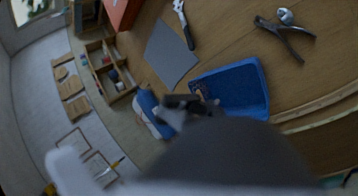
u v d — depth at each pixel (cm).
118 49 230.2
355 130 34.2
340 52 15.3
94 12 168.2
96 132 164.8
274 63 33.6
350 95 15.7
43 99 105.6
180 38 51.6
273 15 26.2
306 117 32.2
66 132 126.3
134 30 68.7
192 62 54.4
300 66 27.9
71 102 144.7
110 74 191.5
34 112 85.0
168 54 61.0
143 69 82.9
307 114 31.5
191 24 45.0
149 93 178.9
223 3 33.4
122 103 213.8
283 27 25.0
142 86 205.2
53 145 99.6
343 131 47.7
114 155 170.7
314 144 77.0
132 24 67.1
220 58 45.5
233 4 31.8
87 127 156.6
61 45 145.9
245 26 33.7
